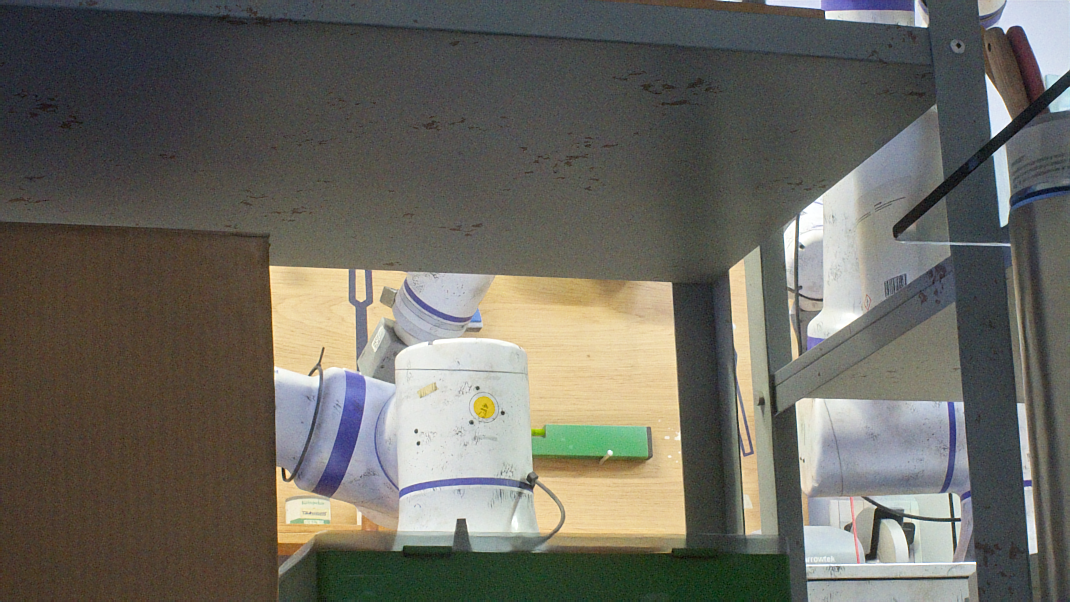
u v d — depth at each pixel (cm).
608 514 402.3
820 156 168.9
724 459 193.9
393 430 302.5
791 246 351.4
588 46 147.7
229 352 144.7
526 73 151.5
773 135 164.4
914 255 191.8
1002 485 146.8
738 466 191.0
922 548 420.1
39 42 142.5
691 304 196.9
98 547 139.4
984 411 147.7
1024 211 84.0
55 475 139.7
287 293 396.3
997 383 148.5
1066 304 82.4
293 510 381.1
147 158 162.9
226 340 144.8
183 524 141.2
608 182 172.2
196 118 156.2
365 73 150.2
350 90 152.9
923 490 316.2
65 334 142.0
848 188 311.8
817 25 151.6
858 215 198.3
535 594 157.8
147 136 158.8
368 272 401.2
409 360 299.4
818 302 370.4
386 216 177.2
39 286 142.3
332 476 311.0
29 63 145.6
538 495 399.7
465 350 297.1
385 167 167.0
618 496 403.6
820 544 392.2
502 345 299.1
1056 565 80.9
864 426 310.8
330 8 142.6
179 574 140.3
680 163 169.0
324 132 159.9
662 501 405.5
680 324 196.2
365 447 310.2
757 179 173.0
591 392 406.9
